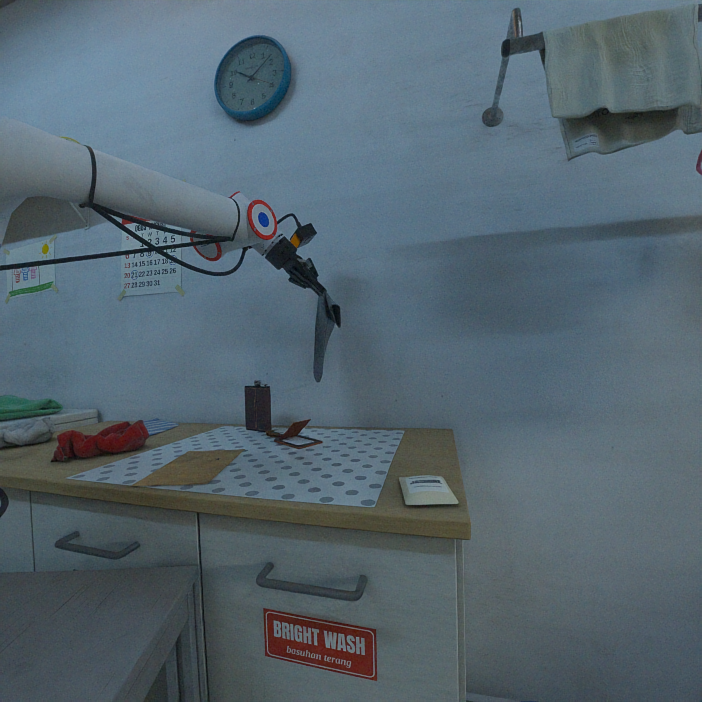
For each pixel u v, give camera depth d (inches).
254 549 18.97
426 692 16.47
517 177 33.98
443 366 35.72
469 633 34.75
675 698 29.83
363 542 17.37
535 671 33.06
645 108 20.60
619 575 31.31
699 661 29.41
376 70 37.81
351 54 38.59
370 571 17.26
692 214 30.05
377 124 37.73
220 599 19.53
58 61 51.07
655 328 30.80
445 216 35.78
